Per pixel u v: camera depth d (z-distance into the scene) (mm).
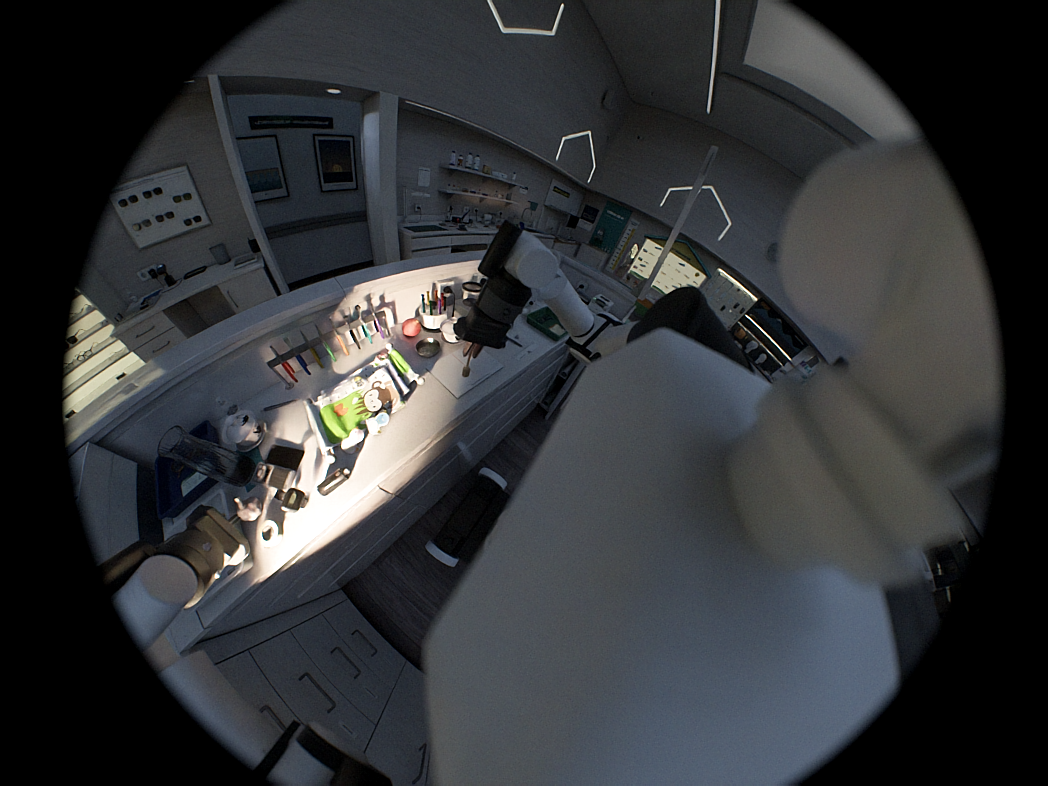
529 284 285
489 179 1991
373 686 269
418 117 923
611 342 348
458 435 655
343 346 492
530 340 874
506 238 254
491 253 271
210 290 560
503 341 422
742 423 65
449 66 561
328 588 467
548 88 1082
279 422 348
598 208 3616
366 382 496
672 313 177
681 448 53
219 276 488
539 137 1606
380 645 465
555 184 2792
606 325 424
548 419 1750
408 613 677
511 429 1445
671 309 183
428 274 655
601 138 2127
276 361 341
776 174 1265
